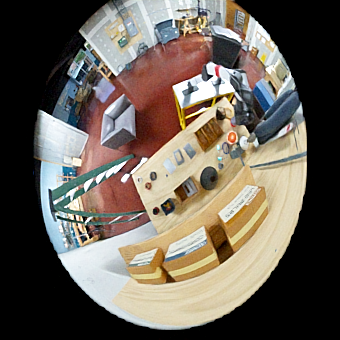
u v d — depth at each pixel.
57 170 1.554
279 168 0.163
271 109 0.370
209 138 0.734
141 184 0.830
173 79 1.993
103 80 3.350
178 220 0.704
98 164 2.273
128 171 1.919
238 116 0.398
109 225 1.892
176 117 1.813
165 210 0.715
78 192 0.657
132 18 1.066
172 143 0.811
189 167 0.748
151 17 1.361
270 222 0.092
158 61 2.284
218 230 0.226
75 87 3.516
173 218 0.716
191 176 0.734
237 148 0.561
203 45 2.015
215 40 0.768
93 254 0.618
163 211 0.679
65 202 0.382
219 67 0.333
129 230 1.709
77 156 3.037
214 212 0.242
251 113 0.439
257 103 0.934
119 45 1.810
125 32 1.473
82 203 2.460
